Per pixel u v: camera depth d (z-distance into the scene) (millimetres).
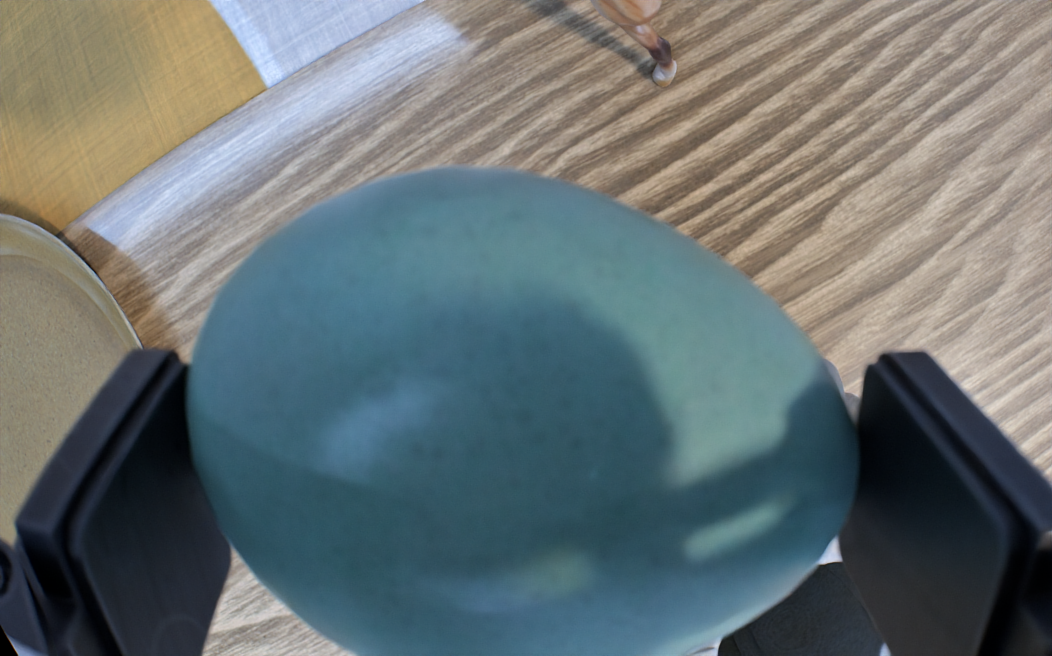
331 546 69
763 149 437
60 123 369
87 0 373
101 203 372
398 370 70
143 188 377
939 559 84
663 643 82
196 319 381
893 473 96
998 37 464
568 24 421
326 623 74
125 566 63
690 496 77
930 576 86
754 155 436
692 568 78
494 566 70
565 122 419
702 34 433
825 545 95
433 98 408
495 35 414
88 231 370
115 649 57
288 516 69
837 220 442
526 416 71
